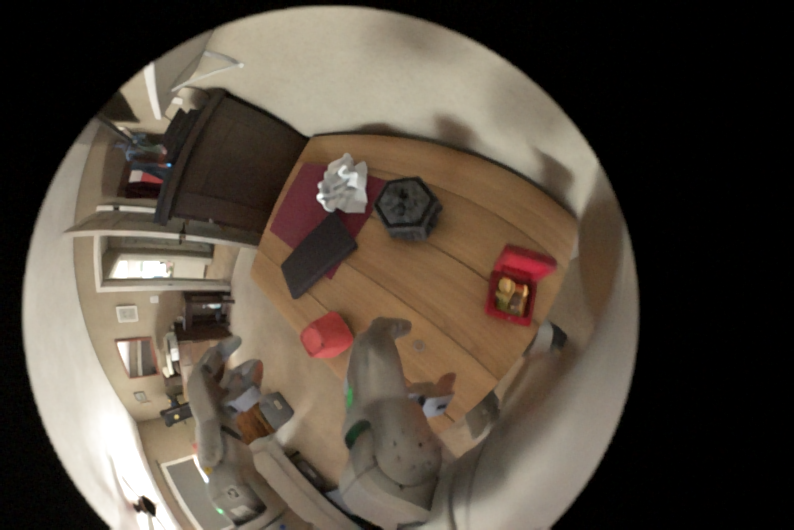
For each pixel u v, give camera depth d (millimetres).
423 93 117
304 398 1613
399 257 323
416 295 309
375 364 124
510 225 184
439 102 120
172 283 1814
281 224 531
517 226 175
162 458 1868
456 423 808
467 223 235
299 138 462
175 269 2869
